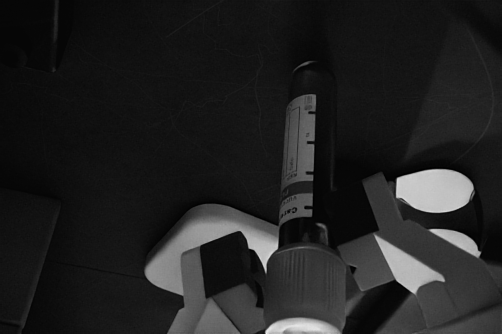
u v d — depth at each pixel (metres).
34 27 0.170
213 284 0.155
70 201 0.254
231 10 0.185
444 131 0.214
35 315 0.324
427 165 0.226
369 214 0.151
